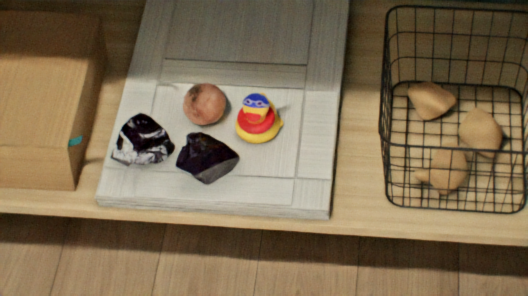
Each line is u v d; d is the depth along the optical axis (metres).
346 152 2.326
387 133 2.355
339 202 2.248
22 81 2.308
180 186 2.240
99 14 2.423
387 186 2.264
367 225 2.212
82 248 2.477
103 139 2.361
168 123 2.342
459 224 2.209
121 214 2.248
